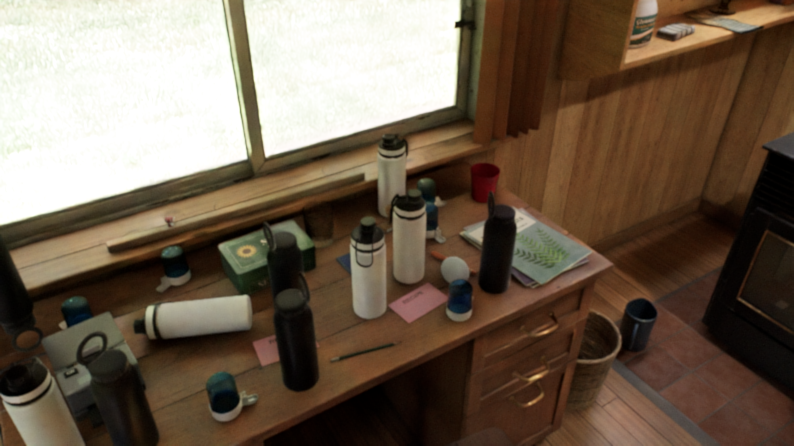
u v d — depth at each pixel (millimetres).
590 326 2148
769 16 2207
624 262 2750
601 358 2140
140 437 1100
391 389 2036
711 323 2349
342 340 1361
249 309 1373
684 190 2940
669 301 2528
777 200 1996
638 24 1907
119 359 1032
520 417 1801
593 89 2216
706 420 2060
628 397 2149
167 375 1283
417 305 1448
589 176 2471
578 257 1572
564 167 2354
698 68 2496
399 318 1416
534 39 1820
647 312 2305
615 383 2199
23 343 1358
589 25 1899
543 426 1917
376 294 1373
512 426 1803
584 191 2505
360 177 1743
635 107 2403
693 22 2160
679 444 1998
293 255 1302
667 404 2114
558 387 1836
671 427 2050
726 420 2060
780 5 2309
